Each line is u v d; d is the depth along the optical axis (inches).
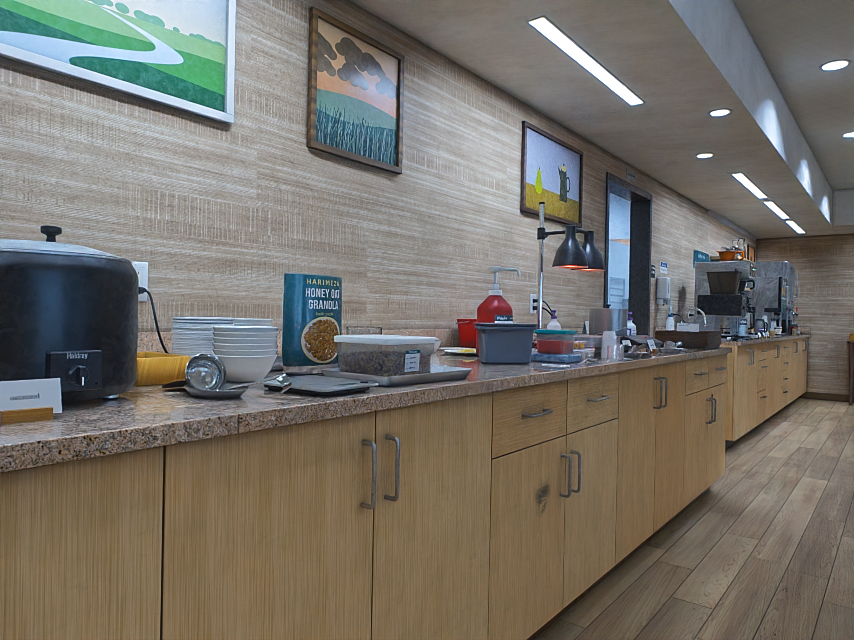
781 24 133.11
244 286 78.90
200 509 37.20
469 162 118.97
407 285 104.79
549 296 146.84
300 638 43.63
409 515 53.09
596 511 85.89
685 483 121.33
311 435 44.10
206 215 74.43
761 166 186.66
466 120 117.91
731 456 187.79
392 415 51.08
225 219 76.52
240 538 39.50
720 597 91.88
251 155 79.38
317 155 88.27
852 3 123.79
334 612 46.22
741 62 130.70
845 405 309.59
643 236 203.60
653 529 106.13
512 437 66.94
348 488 47.16
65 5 61.23
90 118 63.67
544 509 73.29
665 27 99.13
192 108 71.71
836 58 149.66
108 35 64.57
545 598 73.92
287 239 84.25
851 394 310.47
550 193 145.45
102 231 64.82
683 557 107.09
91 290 39.48
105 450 31.74
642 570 101.20
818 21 131.46
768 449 199.13
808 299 334.09
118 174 66.03
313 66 86.16
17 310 36.76
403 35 102.79
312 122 86.20
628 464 95.68
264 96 80.82
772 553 109.76
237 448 39.20
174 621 35.99
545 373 70.75
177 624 36.14
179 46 70.87
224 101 75.67
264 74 80.76
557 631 80.98
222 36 75.28
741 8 126.64
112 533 33.06
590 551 84.47
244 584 39.80
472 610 61.25
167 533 35.55
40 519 30.27
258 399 44.35
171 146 70.73
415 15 96.80
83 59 62.66
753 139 159.15
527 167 136.40
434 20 98.31
